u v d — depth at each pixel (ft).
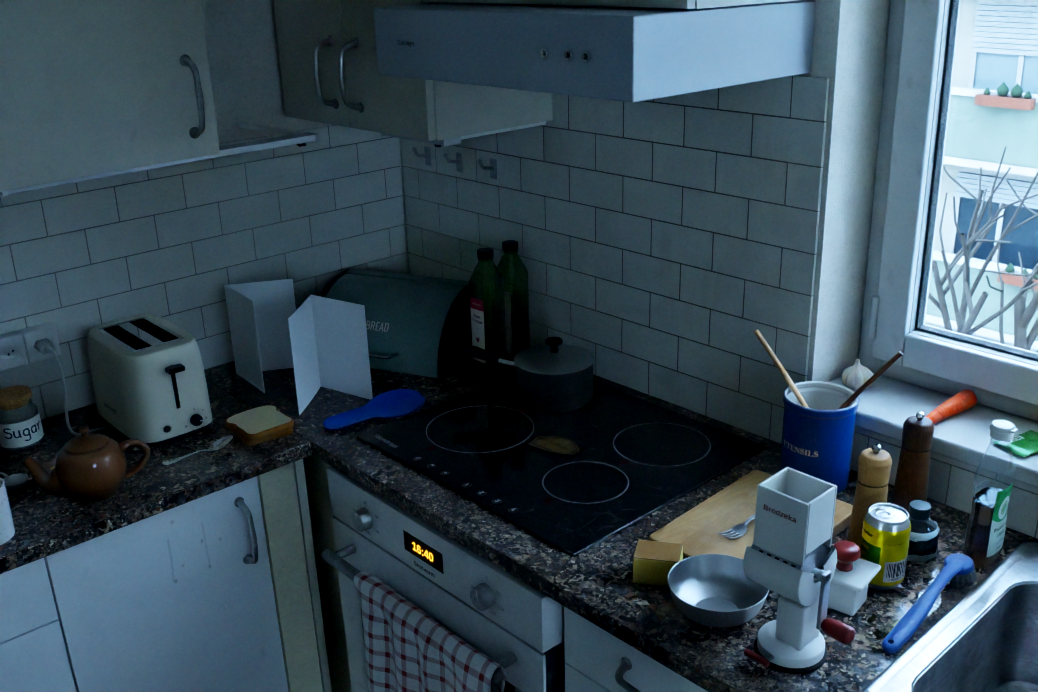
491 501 5.683
